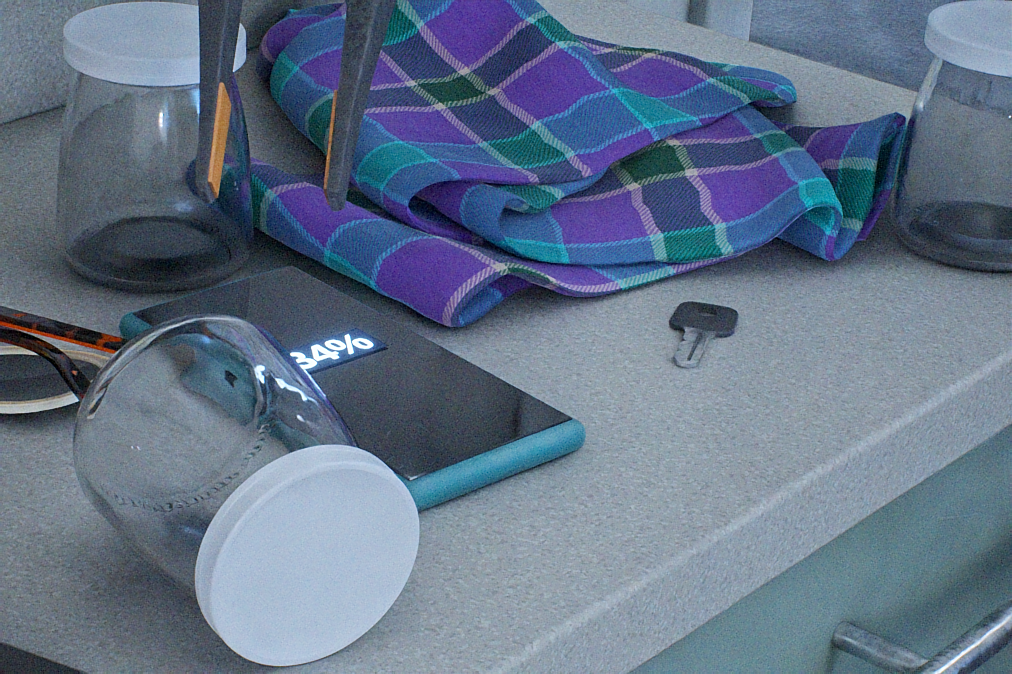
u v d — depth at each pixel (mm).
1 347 826
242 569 649
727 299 904
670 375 846
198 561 649
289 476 643
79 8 1026
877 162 980
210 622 656
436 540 738
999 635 866
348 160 726
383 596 680
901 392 845
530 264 908
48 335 803
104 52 847
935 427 847
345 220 896
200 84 727
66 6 1020
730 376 848
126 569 713
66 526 733
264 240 927
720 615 795
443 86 1012
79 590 702
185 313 841
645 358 857
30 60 1015
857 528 853
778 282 921
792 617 836
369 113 977
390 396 795
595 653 716
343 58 727
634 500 767
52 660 652
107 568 713
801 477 787
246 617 657
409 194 911
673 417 818
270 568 654
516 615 703
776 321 890
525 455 773
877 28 4092
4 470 761
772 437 810
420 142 956
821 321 892
